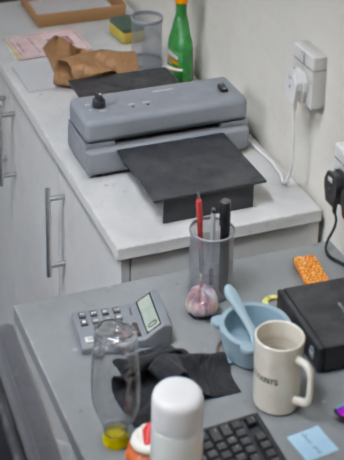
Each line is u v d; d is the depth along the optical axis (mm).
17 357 1753
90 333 2130
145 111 2611
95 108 2615
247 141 2707
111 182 2582
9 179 3203
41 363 2075
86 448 1892
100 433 1924
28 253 3092
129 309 2190
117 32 3258
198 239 2210
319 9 2456
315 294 2193
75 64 2892
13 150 3126
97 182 2580
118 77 2902
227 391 2021
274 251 2510
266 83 2723
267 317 2153
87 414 1963
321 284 2222
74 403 1986
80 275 2662
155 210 2485
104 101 2614
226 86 2733
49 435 1609
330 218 2506
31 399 1672
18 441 1635
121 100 2653
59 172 2734
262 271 2344
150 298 2189
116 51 3014
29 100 2921
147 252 2382
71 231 2693
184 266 2437
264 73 2727
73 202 2653
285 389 1954
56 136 2760
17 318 2202
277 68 2663
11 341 1786
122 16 3306
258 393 1975
